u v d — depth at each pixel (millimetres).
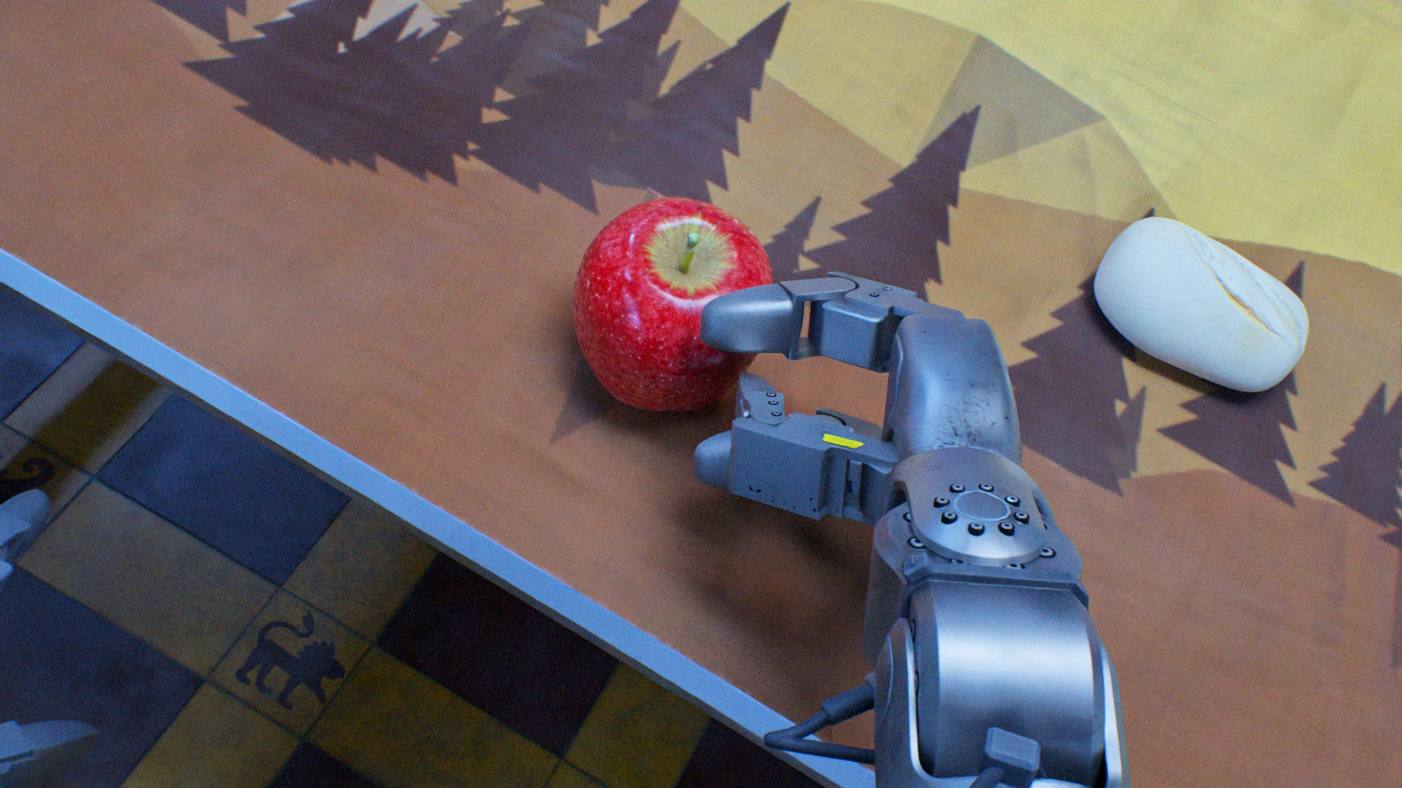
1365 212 732
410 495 550
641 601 542
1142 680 570
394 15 667
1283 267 701
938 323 477
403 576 1311
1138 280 630
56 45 618
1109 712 337
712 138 669
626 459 572
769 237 646
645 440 579
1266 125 751
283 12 654
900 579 374
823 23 724
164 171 597
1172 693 570
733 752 1291
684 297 526
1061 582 353
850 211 664
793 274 638
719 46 701
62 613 1235
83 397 1338
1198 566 603
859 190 672
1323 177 739
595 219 631
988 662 332
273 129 620
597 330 538
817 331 517
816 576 563
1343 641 599
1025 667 332
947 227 671
